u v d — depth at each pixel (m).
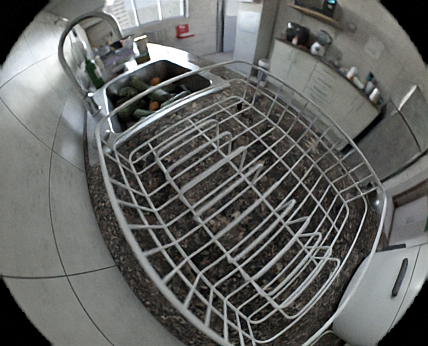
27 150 0.066
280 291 0.144
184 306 0.074
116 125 0.372
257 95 0.358
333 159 0.271
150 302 0.148
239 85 0.379
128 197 0.230
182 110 0.324
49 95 0.131
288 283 0.149
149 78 0.571
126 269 0.172
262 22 1.047
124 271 0.170
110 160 0.264
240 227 0.213
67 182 0.166
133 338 0.061
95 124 0.318
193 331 0.124
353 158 1.064
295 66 1.170
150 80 0.584
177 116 0.314
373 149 0.757
